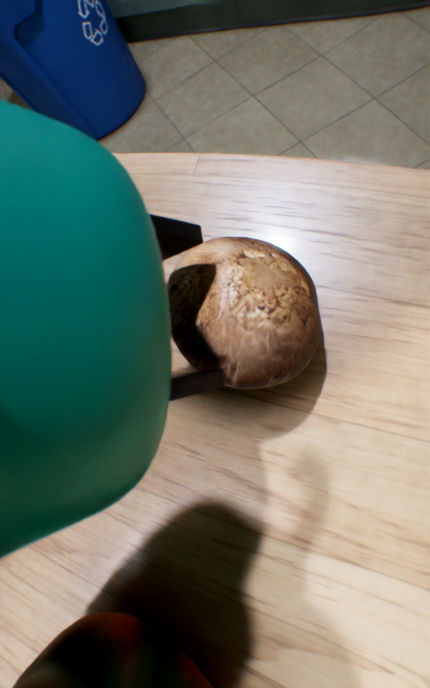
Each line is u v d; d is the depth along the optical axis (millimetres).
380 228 115
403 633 86
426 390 99
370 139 1092
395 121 1081
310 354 93
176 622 103
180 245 82
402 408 100
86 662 71
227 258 91
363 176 121
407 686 83
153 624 105
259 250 95
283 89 1245
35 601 118
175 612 104
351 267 114
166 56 1490
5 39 983
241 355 84
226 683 95
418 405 99
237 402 115
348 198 120
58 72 1120
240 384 88
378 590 90
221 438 114
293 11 1283
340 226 119
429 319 103
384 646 86
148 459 54
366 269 113
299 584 96
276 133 1203
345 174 123
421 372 101
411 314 105
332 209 121
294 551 99
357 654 87
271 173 132
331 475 101
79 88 1201
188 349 90
